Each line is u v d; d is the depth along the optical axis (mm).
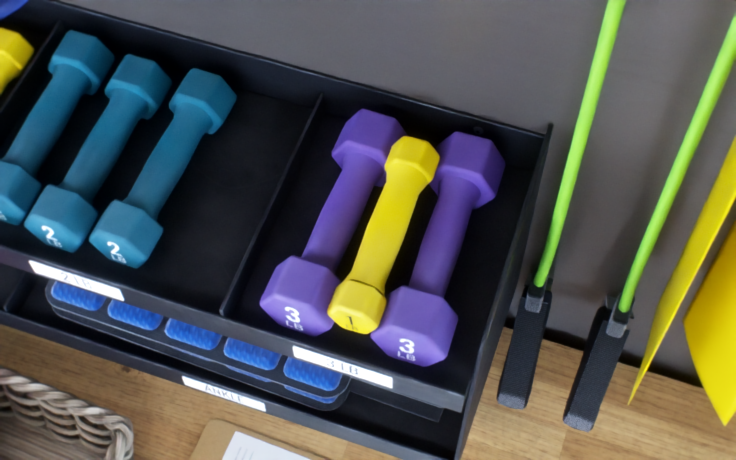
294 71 904
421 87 870
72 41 921
